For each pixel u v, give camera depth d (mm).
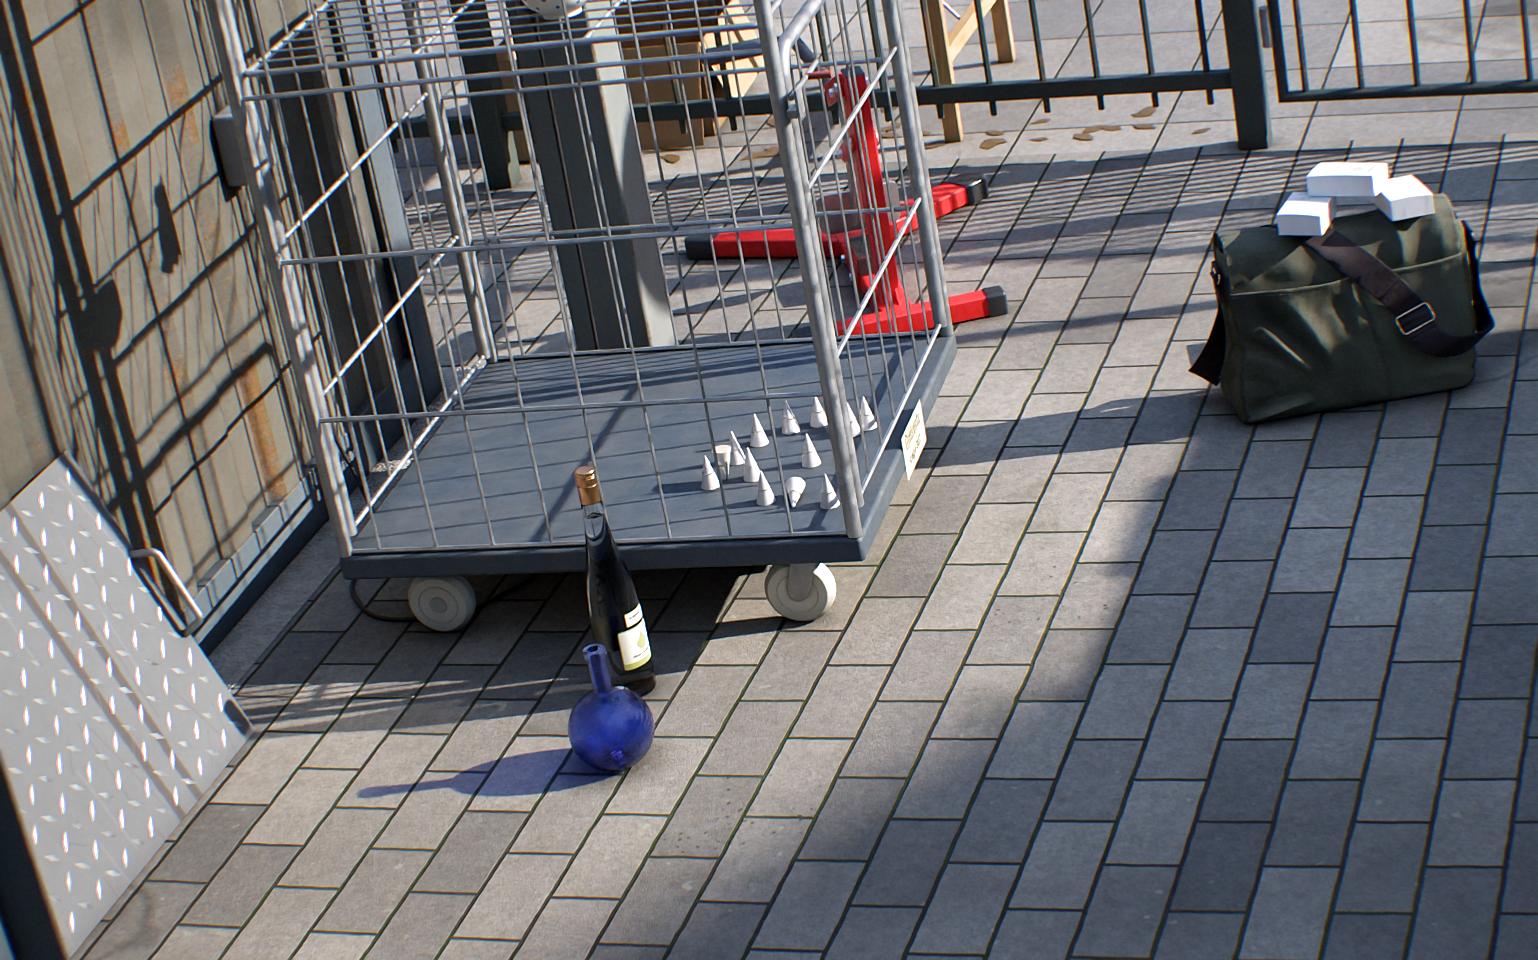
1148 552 4517
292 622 4774
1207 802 3868
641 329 5167
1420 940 3511
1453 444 4670
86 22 4427
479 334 5095
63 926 3972
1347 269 4745
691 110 6320
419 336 5452
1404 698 4014
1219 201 5762
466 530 4560
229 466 4798
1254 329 4775
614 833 4041
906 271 5694
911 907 3765
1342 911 3595
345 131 5239
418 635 4663
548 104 5026
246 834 4192
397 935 3895
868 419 4645
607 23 5012
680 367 4994
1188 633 4275
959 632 4391
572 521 4527
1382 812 3774
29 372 4254
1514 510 4440
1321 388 4817
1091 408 5010
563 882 3950
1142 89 6018
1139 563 4490
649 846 3997
